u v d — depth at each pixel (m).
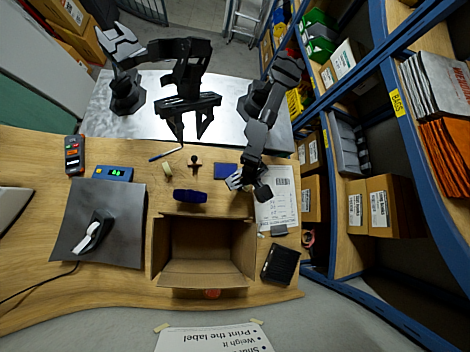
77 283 0.413
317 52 0.824
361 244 0.685
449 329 0.408
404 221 0.441
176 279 0.346
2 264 0.389
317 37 0.842
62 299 0.385
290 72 0.392
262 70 1.825
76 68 1.091
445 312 0.467
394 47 0.410
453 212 0.310
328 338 0.321
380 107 0.725
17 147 0.444
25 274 0.392
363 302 0.425
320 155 0.898
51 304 0.372
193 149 0.623
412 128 0.356
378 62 0.442
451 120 0.337
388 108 0.695
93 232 0.378
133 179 0.542
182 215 0.363
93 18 1.286
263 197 0.454
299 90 1.262
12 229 0.403
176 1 1.922
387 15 0.467
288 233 0.656
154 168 0.570
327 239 1.092
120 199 0.468
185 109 0.280
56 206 0.437
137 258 0.447
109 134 0.602
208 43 0.213
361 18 0.891
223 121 0.758
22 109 0.845
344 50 0.645
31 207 0.420
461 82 0.398
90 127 0.578
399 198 0.457
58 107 0.993
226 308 0.480
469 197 0.302
